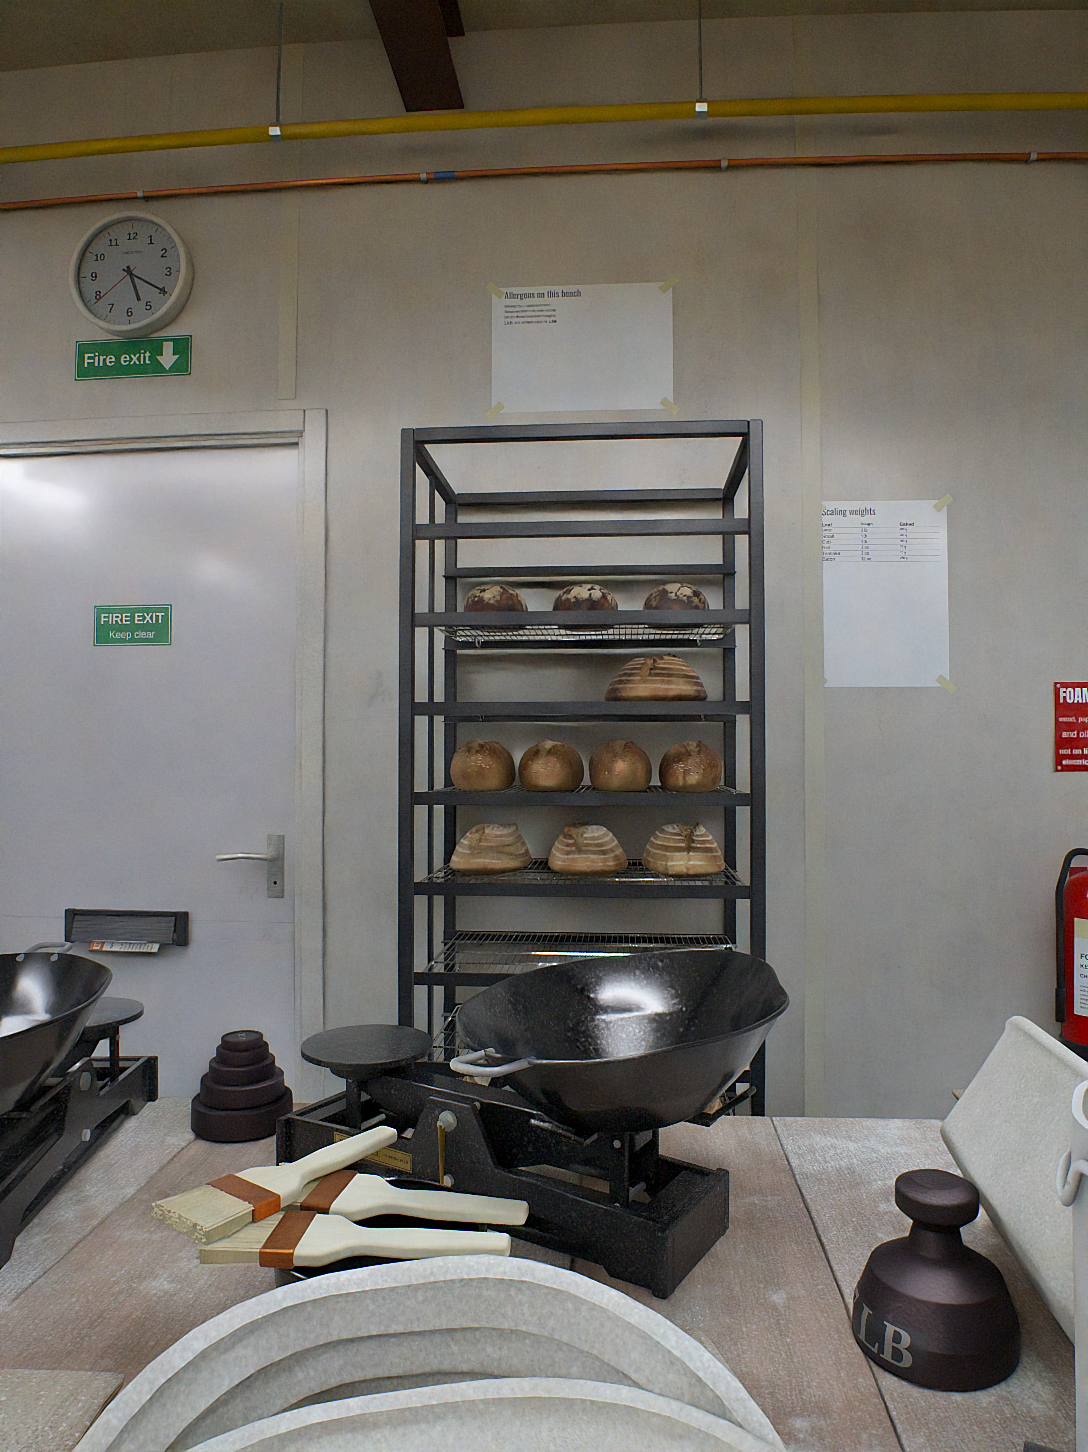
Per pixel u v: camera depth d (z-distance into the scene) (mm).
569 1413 271
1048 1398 550
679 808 2139
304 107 2247
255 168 2253
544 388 2183
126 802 2268
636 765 1779
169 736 2263
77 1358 588
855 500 2124
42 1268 695
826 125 2148
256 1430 257
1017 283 2106
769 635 2132
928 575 2106
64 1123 815
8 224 2301
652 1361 296
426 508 2200
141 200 2274
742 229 2158
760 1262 714
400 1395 271
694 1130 974
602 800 1693
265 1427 258
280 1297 295
